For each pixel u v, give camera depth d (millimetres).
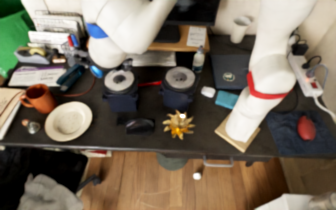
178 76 763
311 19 1045
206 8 839
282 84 470
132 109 794
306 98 844
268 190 1323
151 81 902
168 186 1337
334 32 1044
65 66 959
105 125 765
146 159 1448
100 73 576
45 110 777
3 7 1576
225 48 1041
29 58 951
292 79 464
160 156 1241
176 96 746
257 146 714
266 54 495
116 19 235
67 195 859
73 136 720
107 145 716
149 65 959
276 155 699
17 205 785
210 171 1397
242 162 1435
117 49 324
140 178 1368
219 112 801
